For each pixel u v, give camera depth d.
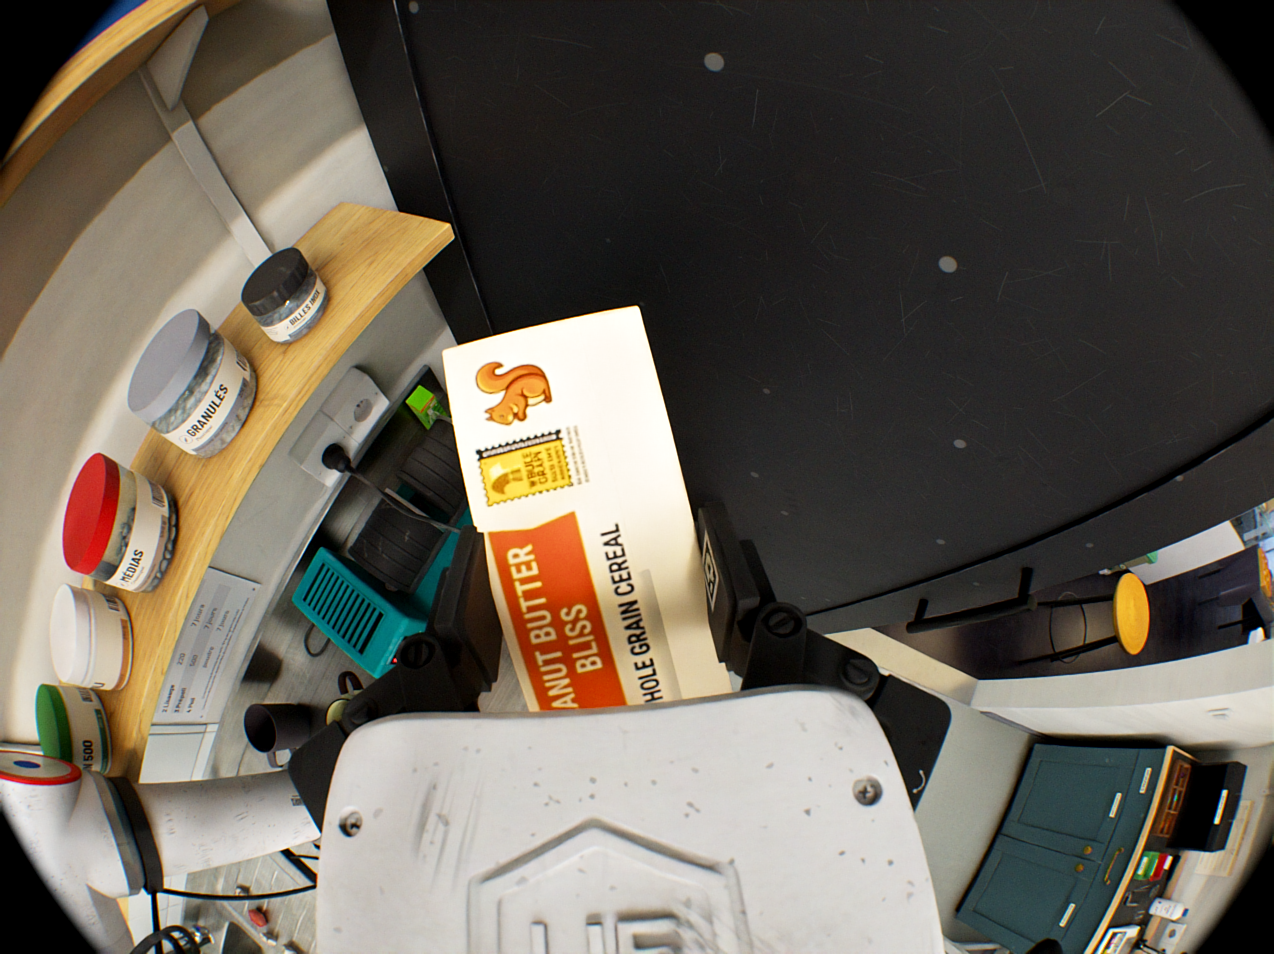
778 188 0.263
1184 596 1.601
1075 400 0.248
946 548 0.536
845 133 0.202
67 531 0.142
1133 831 0.525
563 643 0.127
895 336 0.321
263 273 0.264
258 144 0.251
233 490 0.262
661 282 0.407
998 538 0.450
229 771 0.488
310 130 0.298
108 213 0.133
